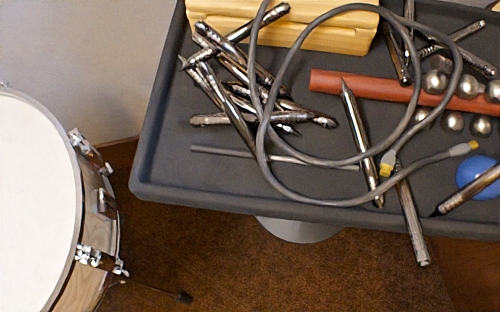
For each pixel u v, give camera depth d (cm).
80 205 46.8
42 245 46.1
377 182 37.8
